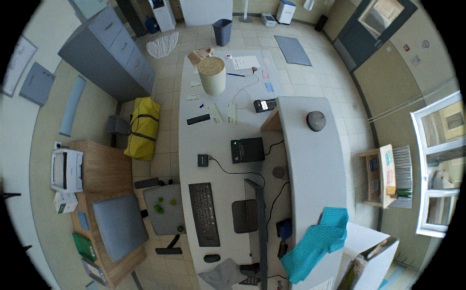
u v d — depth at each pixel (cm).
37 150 32.2
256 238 36.1
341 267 51.4
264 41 199.0
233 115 82.9
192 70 91.5
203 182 73.3
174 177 143.7
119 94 143.2
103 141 126.4
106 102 131.2
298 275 29.3
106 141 132.2
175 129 157.3
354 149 154.6
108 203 56.4
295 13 202.7
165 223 89.7
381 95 129.0
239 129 81.0
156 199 94.5
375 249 40.1
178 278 108.4
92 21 41.6
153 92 169.9
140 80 138.1
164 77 176.2
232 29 206.8
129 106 164.7
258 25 213.6
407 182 77.8
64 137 65.6
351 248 56.1
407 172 78.6
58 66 44.9
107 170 97.3
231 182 73.7
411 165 73.6
